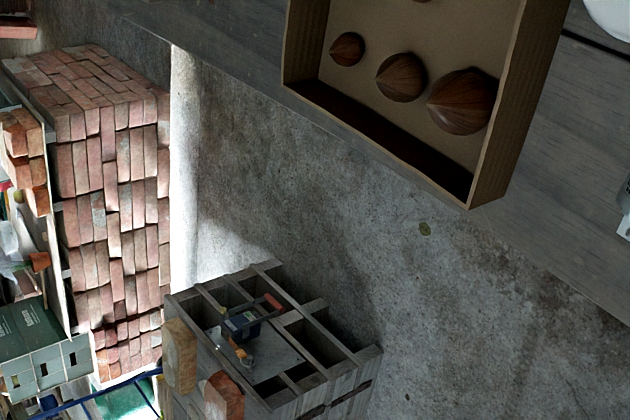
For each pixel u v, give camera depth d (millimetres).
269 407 1611
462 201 352
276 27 505
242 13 538
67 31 3329
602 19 241
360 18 418
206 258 2645
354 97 450
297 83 464
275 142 1974
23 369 2804
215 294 2025
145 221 2769
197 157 2444
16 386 2872
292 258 2094
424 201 1521
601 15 240
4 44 4748
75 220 2516
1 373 2916
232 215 2347
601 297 331
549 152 334
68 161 2348
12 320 2946
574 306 1236
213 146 2312
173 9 638
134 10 716
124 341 3073
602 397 1228
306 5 426
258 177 2119
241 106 2074
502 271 1379
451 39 361
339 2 430
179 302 1936
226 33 569
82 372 3061
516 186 361
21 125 2181
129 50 2692
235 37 559
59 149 2300
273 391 1766
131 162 2540
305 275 2060
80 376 3067
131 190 2622
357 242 1787
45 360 2868
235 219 2337
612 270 320
